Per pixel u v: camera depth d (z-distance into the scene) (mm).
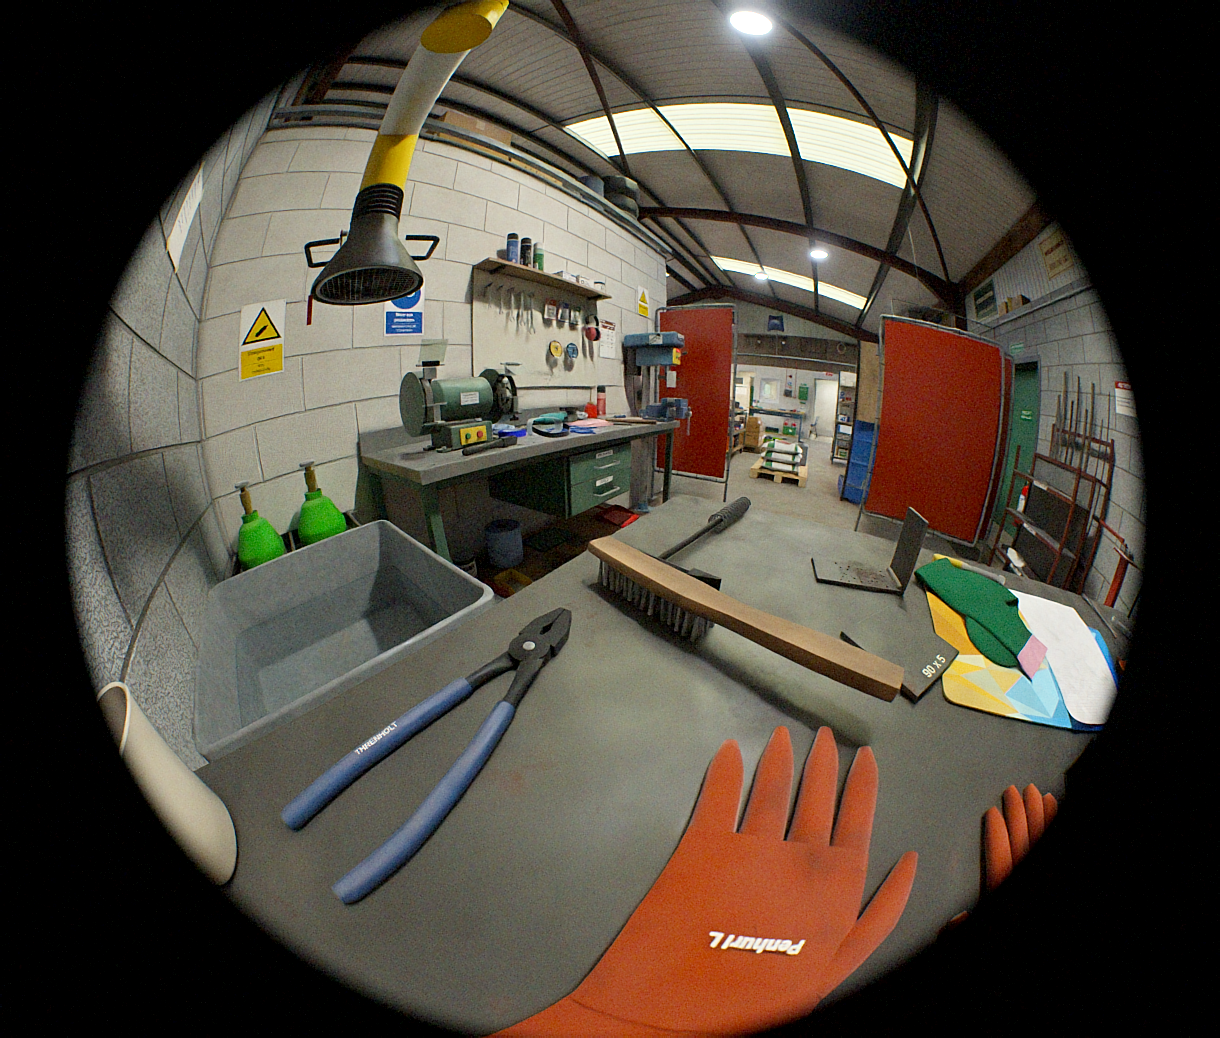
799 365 8928
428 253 542
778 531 416
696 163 2624
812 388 8924
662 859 88
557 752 146
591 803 118
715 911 53
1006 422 1161
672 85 1184
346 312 886
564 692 187
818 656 153
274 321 642
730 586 297
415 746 135
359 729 135
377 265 392
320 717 132
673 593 233
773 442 4077
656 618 257
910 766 95
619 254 2155
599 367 2314
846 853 59
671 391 2933
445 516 1561
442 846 84
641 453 2730
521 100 1574
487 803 112
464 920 50
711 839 86
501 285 1443
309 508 854
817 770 108
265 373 687
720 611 208
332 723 132
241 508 714
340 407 1002
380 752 120
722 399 2682
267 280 539
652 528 428
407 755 129
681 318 2630
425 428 937
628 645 228
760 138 1725
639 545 382
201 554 413
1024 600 171
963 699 114
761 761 126
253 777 67
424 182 853
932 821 54
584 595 288
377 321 1014
